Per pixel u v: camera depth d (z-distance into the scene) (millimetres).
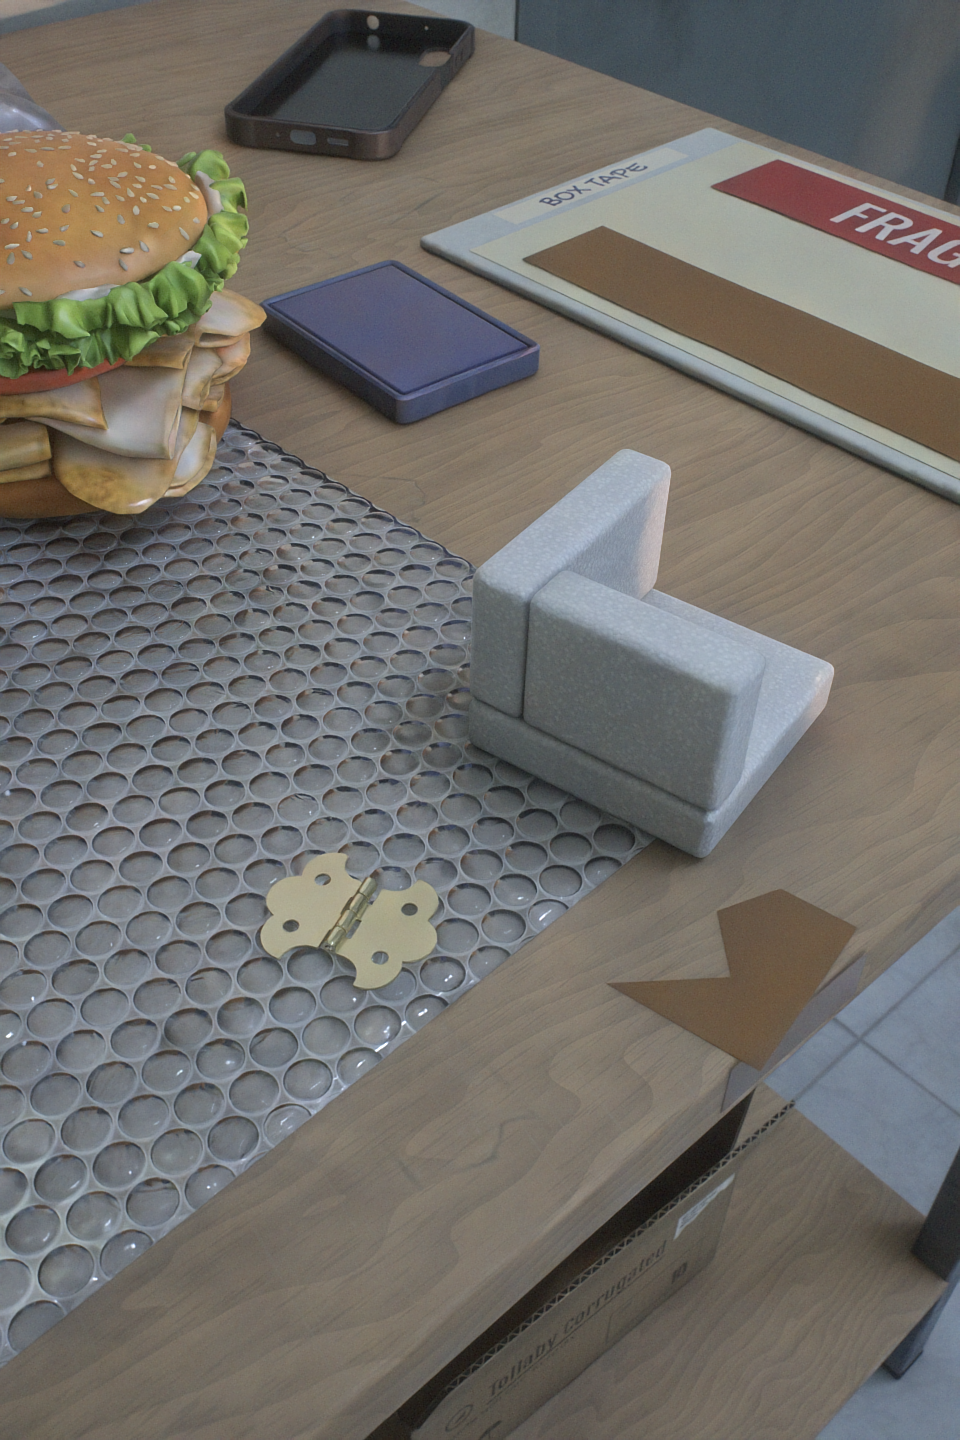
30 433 407
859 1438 992
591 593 323
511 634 332
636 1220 946
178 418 421
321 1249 267
